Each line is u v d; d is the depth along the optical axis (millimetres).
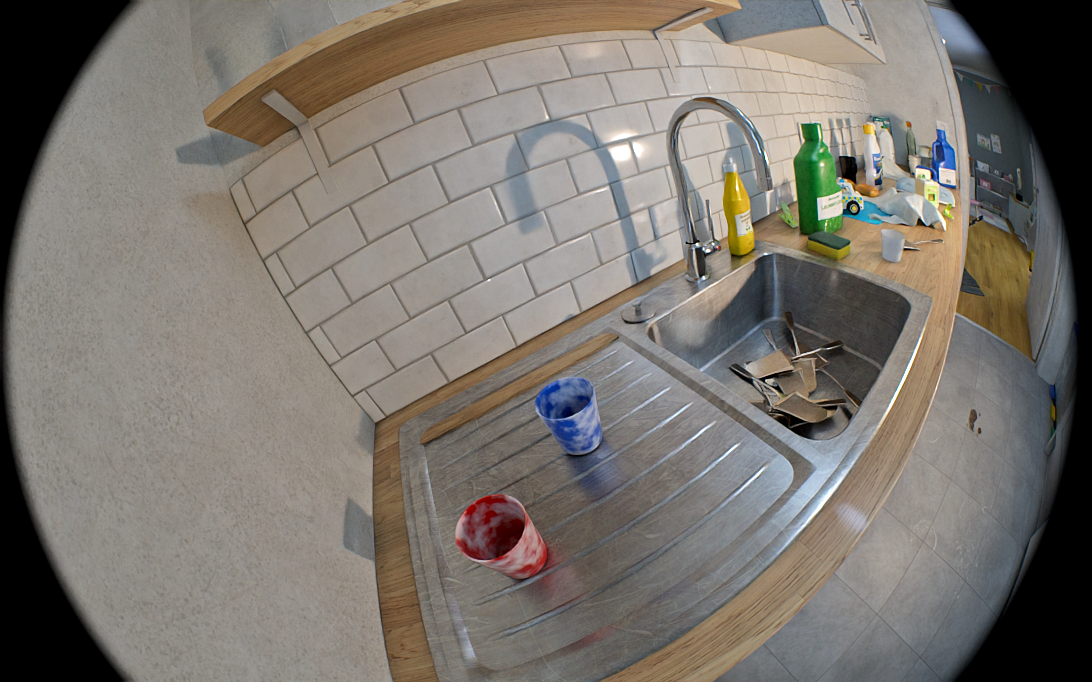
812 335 597
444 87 424
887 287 380
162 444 131
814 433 427
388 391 600
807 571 176
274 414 316
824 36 337
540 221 584
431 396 628
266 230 404
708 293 604
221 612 98
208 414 203
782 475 268
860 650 316
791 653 468
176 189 206
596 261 658
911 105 601
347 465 429
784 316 652
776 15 350
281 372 373
